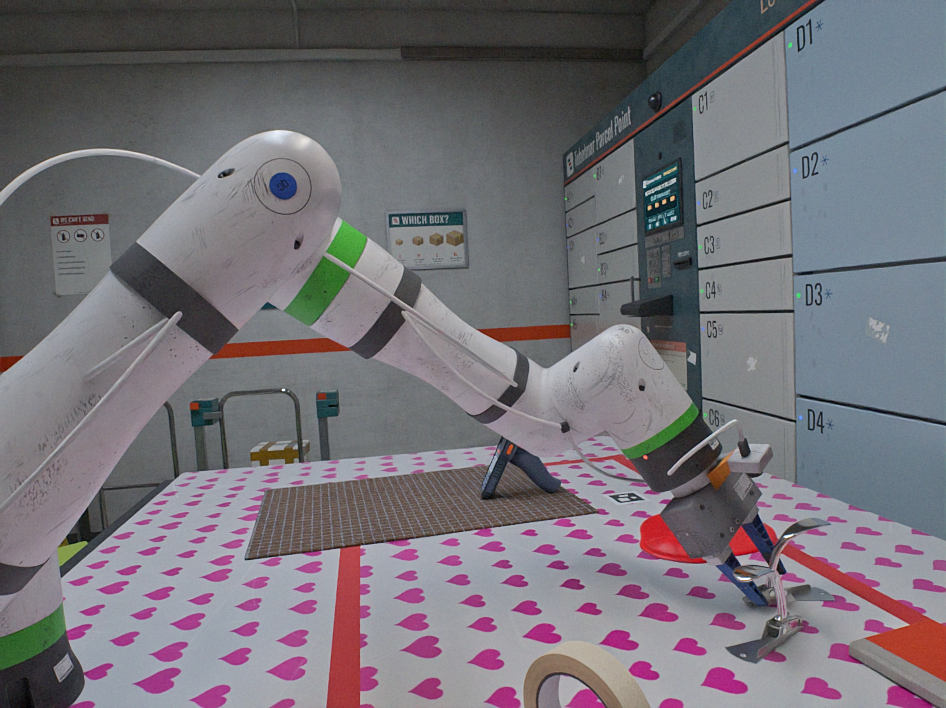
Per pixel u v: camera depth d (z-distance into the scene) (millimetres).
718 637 677
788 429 1655
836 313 1447
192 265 451
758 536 759
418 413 3584
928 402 1203
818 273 1538
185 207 463
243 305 483
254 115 3362
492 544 996
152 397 463
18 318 3250
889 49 1234
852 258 1384
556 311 3664
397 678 634
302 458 2882
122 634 748
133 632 753
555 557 930
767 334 1724
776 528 991
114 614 803
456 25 3487
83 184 3258
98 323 437
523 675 628
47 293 3264
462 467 1510
